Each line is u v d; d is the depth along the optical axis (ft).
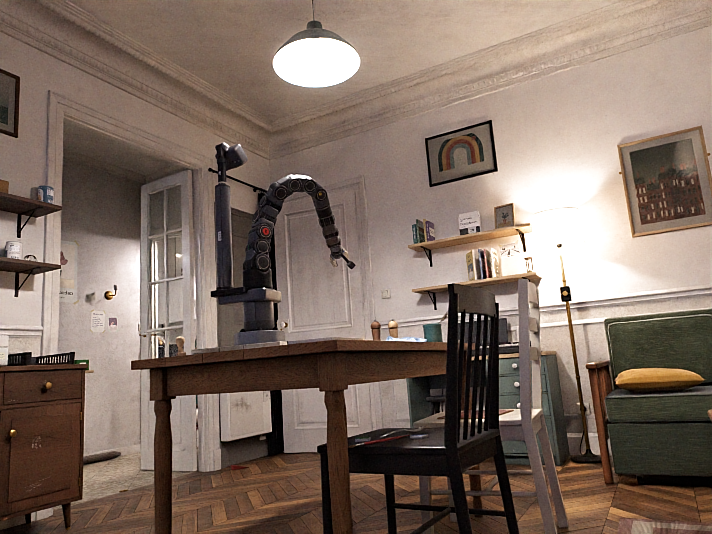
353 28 12.350
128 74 12.898
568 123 13.210
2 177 10.152
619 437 9.220
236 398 14.147
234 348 5.452
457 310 4.786
